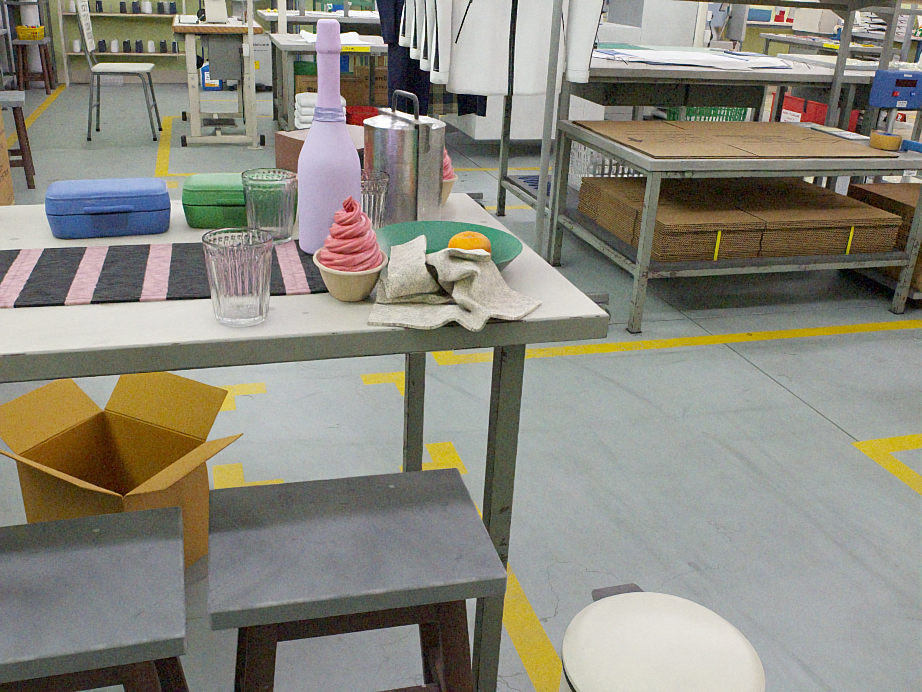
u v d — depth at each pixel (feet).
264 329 3.297
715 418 8.072
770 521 6.557
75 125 20.207
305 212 4.015
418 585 3.438
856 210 10.662
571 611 5.531
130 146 18.219
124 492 6.188
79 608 3.208
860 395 8.671
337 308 3.532
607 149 10.038
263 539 3.657
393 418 7.785
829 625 5.500
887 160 9.934
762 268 10.071
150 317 3.354
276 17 18.981
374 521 3.816
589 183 11.361
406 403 5.661
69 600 3.244
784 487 7.012
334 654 5.085
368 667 5.003
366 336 3.349
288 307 3.517
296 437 7.393
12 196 12.138
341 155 3.914
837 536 6.410
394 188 4.510
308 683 4.867
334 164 3.903
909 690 4.999
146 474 6.009
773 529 6.461
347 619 3.551
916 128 15.992
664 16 21.506
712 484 7.008
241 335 3.235
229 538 3.651
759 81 12.196
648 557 6.085
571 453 7.364
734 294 11.309
